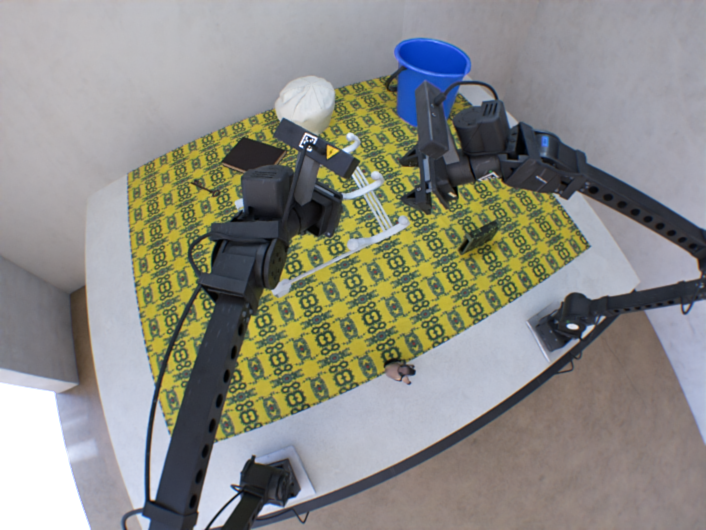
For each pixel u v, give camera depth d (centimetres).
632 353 149.5
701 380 116.8
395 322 82.2
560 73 159.0
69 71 79.5
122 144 121.1
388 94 122.1
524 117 210.6
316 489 64.2
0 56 56.4
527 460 130.8
